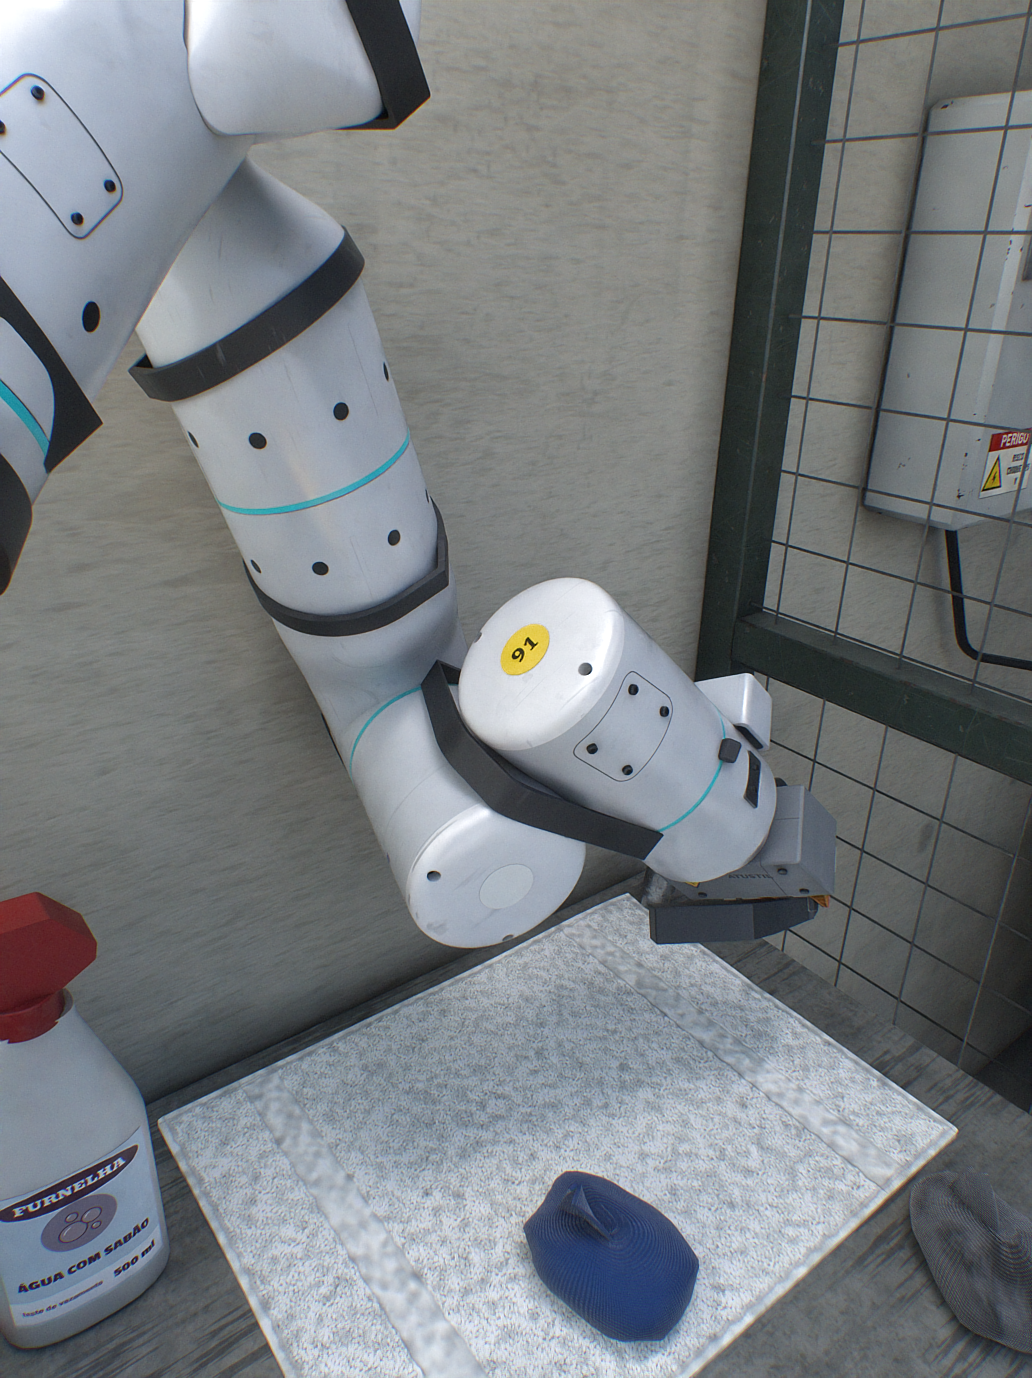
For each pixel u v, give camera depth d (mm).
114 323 272
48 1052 480
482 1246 585
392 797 515
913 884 1396
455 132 592
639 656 474
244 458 441
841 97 781
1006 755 689
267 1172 628
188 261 389
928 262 872
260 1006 730
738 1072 715
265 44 284
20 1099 475
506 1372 520
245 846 673
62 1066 485
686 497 828
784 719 1040
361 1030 744
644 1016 765
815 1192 625
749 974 820
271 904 704
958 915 1545
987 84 889
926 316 885
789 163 717
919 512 934
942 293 869
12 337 238
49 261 243
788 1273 574
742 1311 553
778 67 706
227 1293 559
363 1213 603
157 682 594
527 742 463
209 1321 545
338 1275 566
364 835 736
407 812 500
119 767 597
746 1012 772
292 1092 688
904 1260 588
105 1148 504
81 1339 534
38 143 239
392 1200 612
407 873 488
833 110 780
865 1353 537
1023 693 1406
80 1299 525
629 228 696
